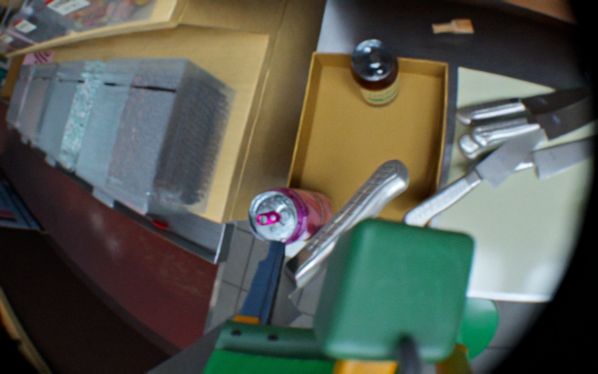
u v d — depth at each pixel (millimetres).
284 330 104
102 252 1824
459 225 349
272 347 93
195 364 167
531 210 296
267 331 103
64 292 1421
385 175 214
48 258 1742
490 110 341
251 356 87
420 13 442
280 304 183
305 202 310
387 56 342
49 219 2275
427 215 319
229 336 99
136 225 1718
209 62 541
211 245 513
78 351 941
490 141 310
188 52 572
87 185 706
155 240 1628
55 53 930
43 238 2025
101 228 1870
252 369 80
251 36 514
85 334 1115
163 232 547
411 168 399
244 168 499
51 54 1752
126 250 1718
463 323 743
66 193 2178
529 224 292
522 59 344
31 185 2610
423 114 407
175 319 1454
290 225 294
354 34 487
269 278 161
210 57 543
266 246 1344
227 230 480
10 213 2098
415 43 437
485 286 303
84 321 1232
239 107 490
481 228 332
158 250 1604
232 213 488
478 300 745
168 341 1432
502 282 290
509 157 303
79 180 725
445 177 377
